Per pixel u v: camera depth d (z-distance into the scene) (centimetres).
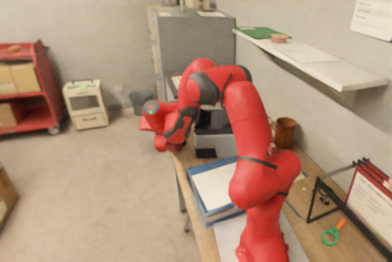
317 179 89.8
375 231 89.4
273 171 70.4
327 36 116.8
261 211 75.5
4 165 211.3
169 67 201.4
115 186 203.2
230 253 85.6
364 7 95.6
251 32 142.4
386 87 92.7
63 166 217.6
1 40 236.1
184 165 125.4
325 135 128.8
